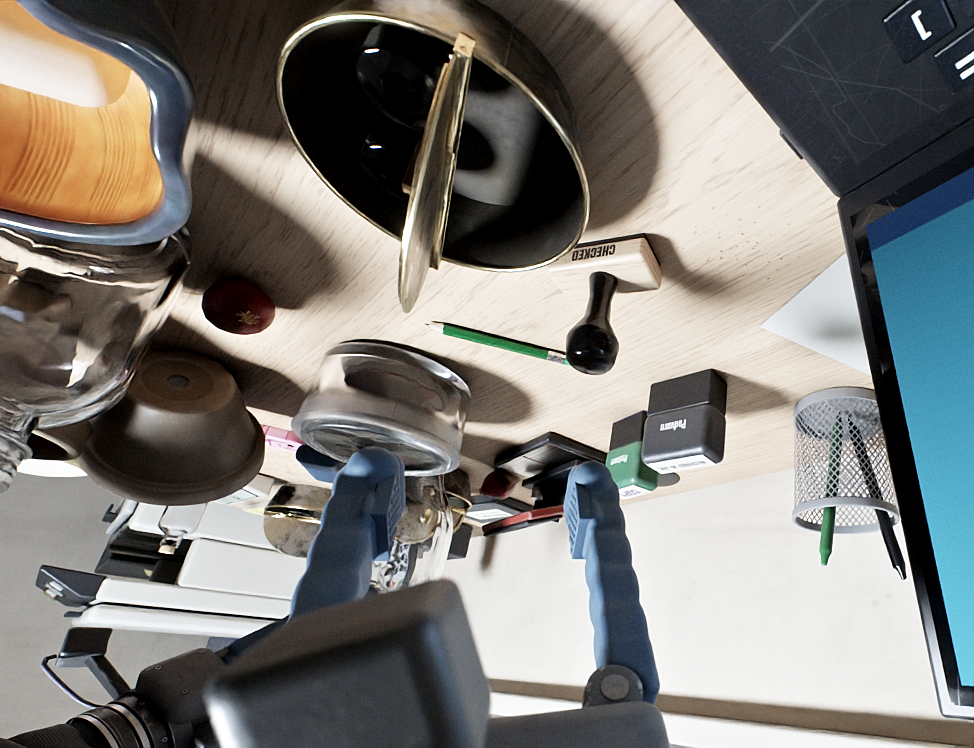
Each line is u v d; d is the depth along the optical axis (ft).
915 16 0.561
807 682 1.683
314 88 0.671
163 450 1.343
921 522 0.701
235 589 2.942
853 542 1.737
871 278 0.747
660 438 1.317
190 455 1.384
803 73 0.625
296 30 0.555
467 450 1.935
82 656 1.353
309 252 1.027
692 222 0.906
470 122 0.757
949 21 0.564
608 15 0.627
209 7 0.644
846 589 1.701
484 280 1.073
